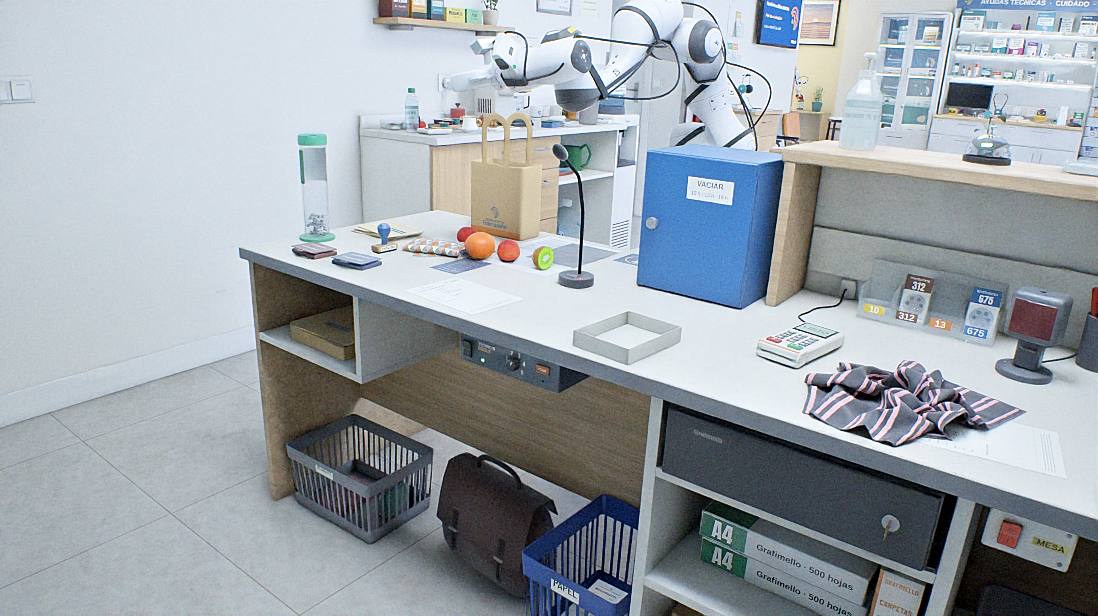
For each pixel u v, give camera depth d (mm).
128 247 2614
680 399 1133
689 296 1572
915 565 972
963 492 904
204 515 1992
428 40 3525
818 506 1041
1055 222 1334
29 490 2052
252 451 2330
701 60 1789
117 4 2393
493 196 2011
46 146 2323
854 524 1014
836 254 1591
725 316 1461
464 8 3519
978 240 1423
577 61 1499
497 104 3653
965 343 1365
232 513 2009
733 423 1117
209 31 2669
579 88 1607
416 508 2027
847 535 1024
